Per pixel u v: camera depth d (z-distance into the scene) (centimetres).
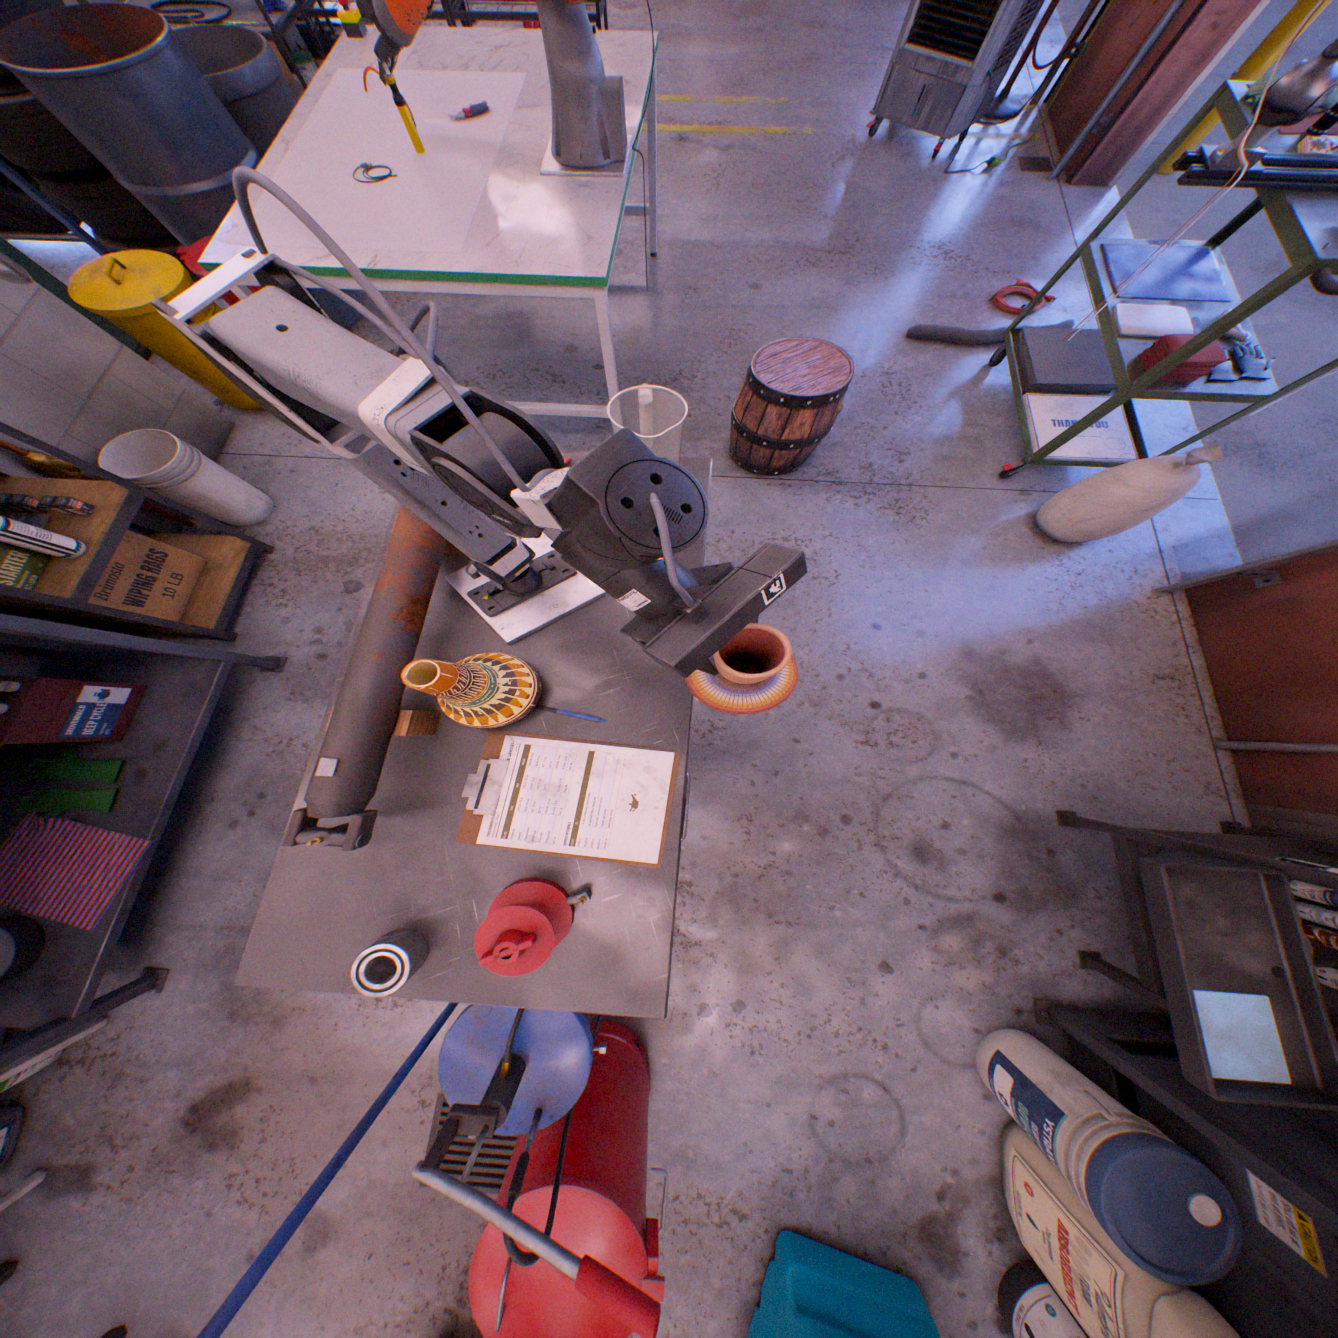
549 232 119.6
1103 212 229.0
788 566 22.3
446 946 53.6
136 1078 121.4
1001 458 182.2
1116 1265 87.3
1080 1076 106.5
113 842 121.5
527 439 21.8
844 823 139.8
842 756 146.1
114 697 127.0
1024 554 168.4
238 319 22.8
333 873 56.2
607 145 123.8
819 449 184.4
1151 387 128.9
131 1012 126.1
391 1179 114.4
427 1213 112.3
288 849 57.1
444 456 21.3
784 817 140.5
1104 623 159.6
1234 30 182.7
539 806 58.0
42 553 116.0
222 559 159.7
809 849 137.5
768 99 263.0
